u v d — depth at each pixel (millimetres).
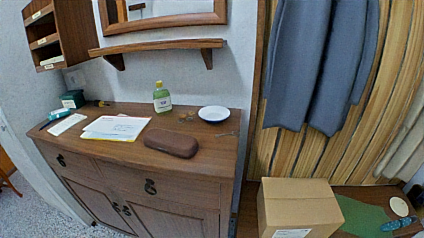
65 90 723
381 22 347
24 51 462
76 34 475
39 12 367
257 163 733
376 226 504
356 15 305
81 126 539
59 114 587
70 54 470
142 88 675
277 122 550
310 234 499
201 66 583
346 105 461
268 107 500
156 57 593
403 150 490
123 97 719
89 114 622
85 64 661
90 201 687
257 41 452
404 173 535
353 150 603
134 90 688
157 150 426
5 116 418
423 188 587
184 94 655
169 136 424
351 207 615
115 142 459
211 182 391
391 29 345
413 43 336
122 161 400
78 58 508
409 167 511
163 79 636
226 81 596
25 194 1042
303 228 473
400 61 383
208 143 455
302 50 402
